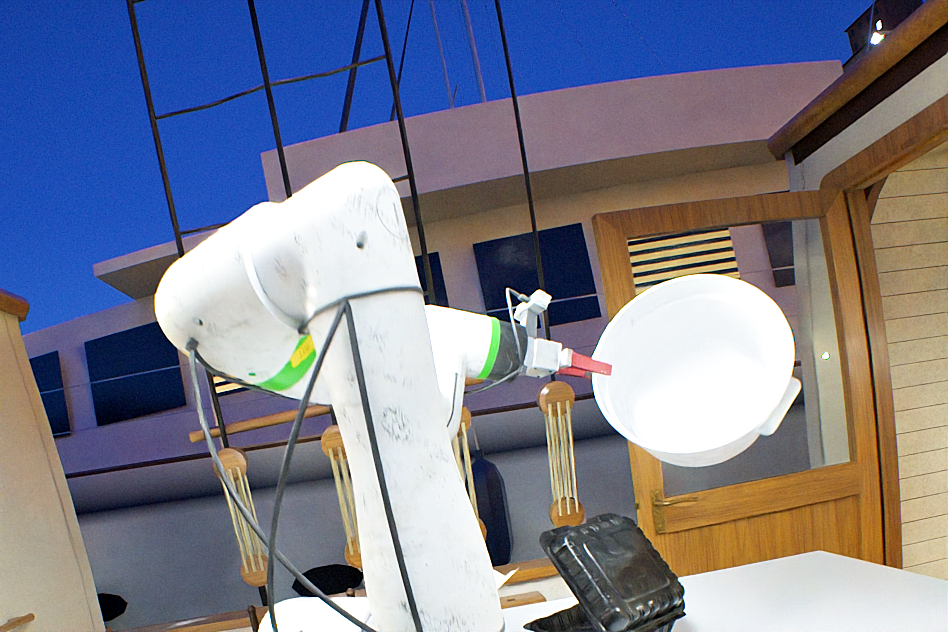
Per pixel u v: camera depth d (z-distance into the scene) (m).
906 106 1.313
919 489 2.034
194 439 2.098
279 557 0.482
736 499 1.791
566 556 0.942
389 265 0.426
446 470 0.471
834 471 1.774
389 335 0.433
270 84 1.632
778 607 0.994
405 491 0.460
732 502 1.792
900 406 2.000
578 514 2.135
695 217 1.665
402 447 0.454
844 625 0.849
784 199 1.649
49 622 2.120
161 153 1.713
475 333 0.868
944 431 1.997
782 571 1.190
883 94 1.374
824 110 1.571
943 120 1.208
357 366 0.427
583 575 0.920
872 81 1.378
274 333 0.510
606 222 1.672
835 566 1.139
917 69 1.241
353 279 0.423
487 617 0.486
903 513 2.051
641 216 1.668
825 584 1.050
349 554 2.216
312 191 0.423
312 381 0.423
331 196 0.412
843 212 1.650
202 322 0.518
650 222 1.670
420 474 0.459
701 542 1.824
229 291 0.481
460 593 0.470
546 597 2.117
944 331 1.926
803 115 1.656
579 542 0.947
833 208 1.649
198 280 0.498
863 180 1.577
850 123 1.531
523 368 0.885
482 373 0.908
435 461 0.464
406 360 0.442
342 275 0.423
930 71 1.207
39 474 2.214
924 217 1.814
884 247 1.866
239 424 2.074
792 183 1.881
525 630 1.178
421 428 0.456
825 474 1.776
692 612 1.072
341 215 0.412
